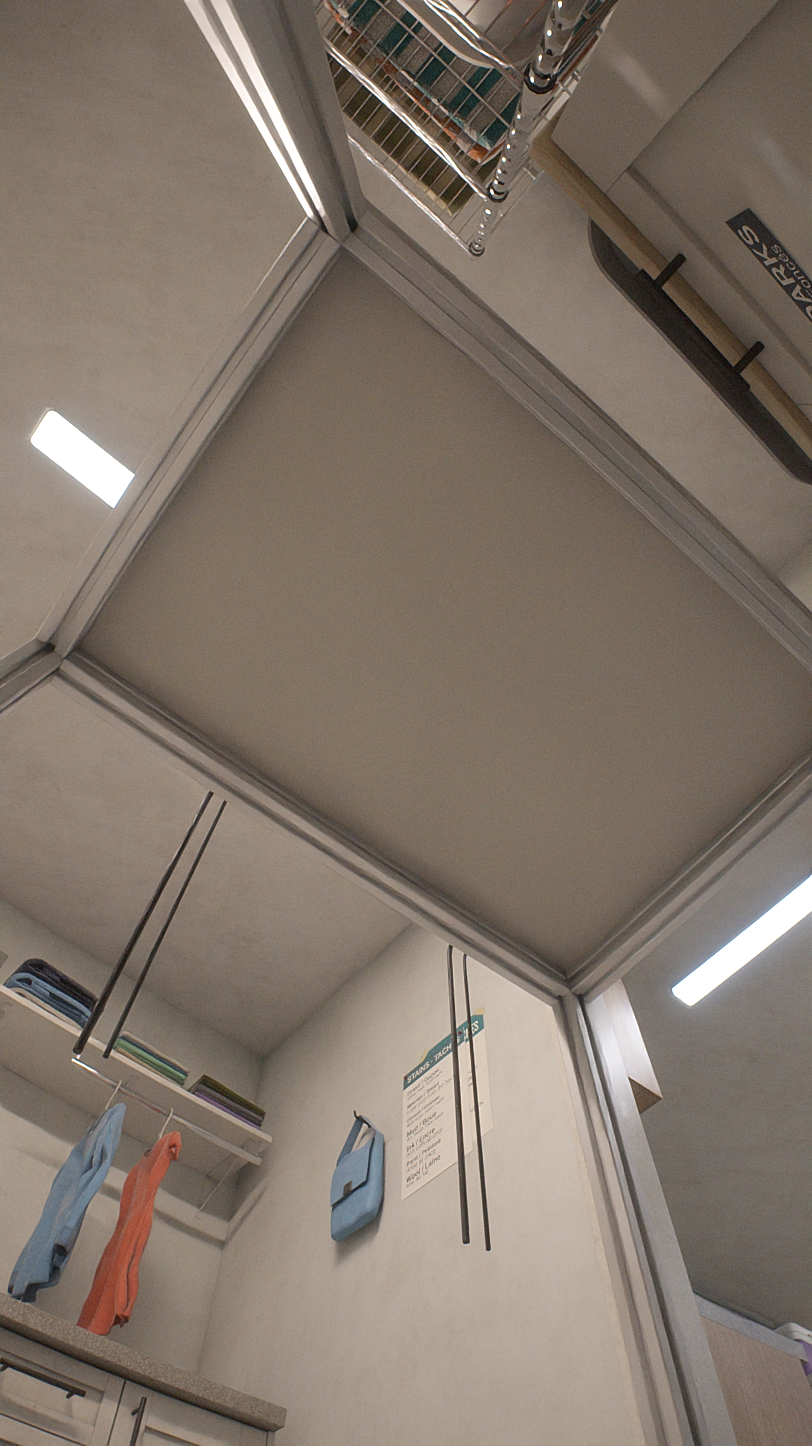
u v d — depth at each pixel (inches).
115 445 84.80
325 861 34.01
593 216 25.82
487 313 25.40
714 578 30.15
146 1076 91.34
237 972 115.56
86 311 79.04
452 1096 76.65
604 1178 28.64
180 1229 90.75
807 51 12.75
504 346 25.78
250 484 28.90
